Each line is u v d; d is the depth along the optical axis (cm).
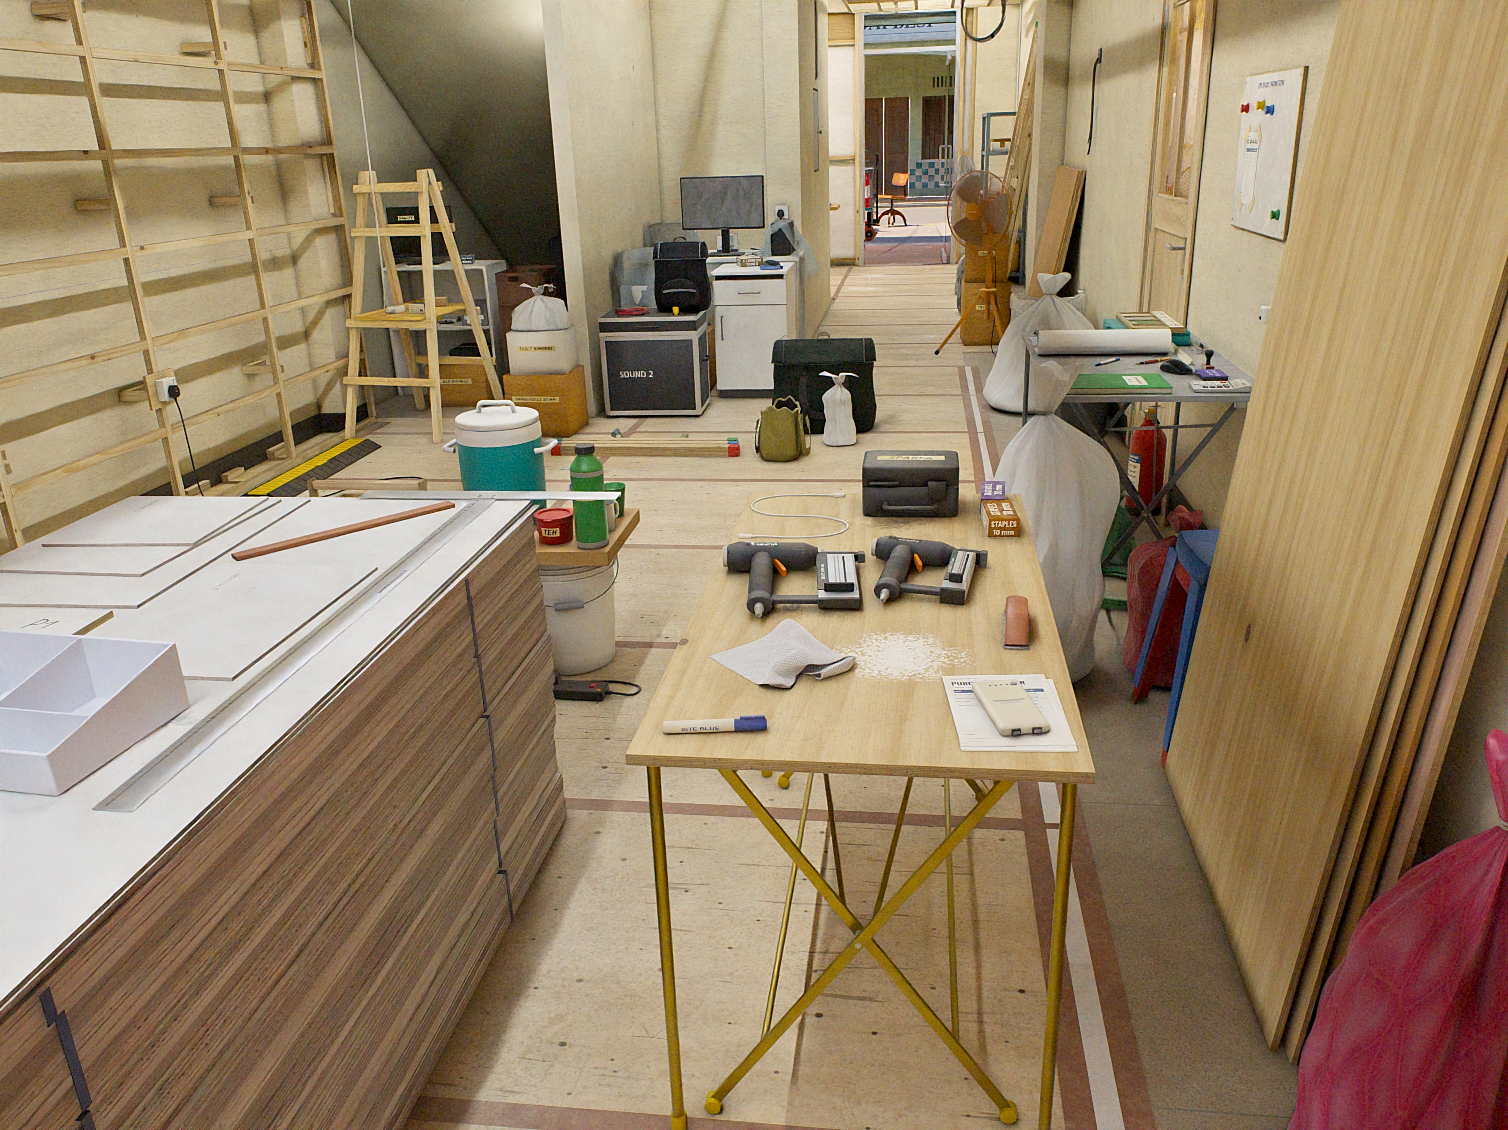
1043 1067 167.2
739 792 166.7
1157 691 316.8
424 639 191.6
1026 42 1173.9
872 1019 202.6
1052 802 265.9
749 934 225.4
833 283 1223.7
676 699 166.3
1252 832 212.9
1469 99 161.6
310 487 334.2
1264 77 344.4
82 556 212.9
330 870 161.0
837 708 162.1
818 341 597.1
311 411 634.4
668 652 351.5
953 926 204.4
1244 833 217.1
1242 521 240.2
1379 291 184.5
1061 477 300.2
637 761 152.2
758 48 772.4
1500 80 153.4
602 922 230.4
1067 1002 204.8
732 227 742.7
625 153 716.6
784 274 663.0
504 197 835.9
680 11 770.9
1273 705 209.9
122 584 199.8
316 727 157.6
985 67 1282.3
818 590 197.6
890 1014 203.7
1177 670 275.0
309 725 152.8
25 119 429.1
